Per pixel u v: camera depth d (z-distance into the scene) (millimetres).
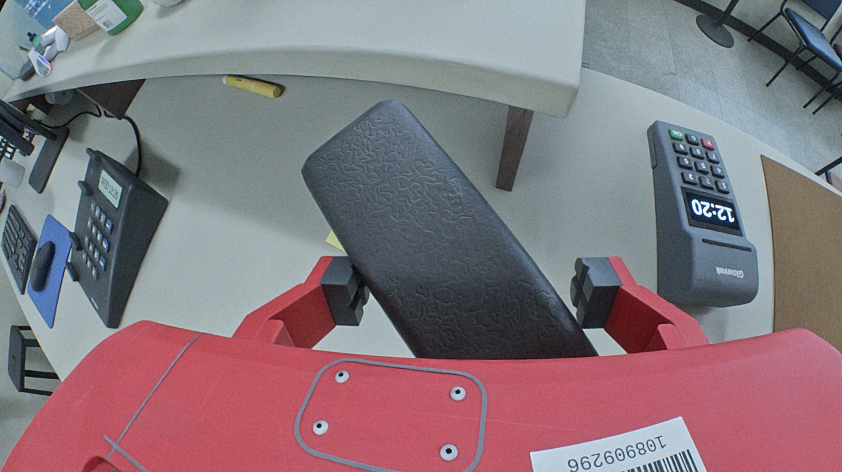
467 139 316
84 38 295
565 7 161
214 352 57
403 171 96
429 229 92
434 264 90
